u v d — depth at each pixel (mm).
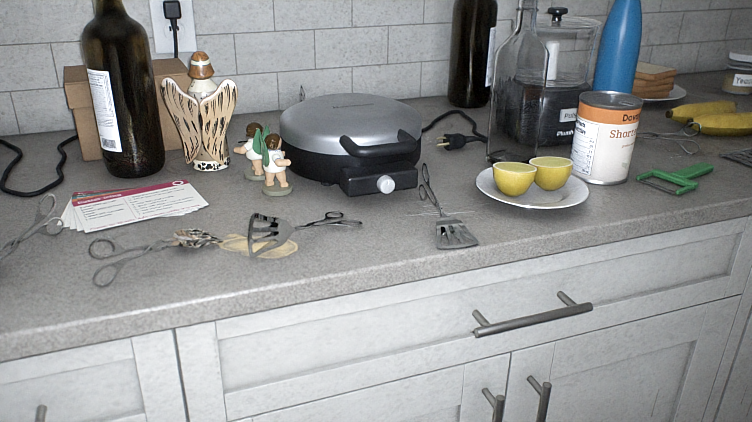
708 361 1014
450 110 1205
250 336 683
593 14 1354
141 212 773
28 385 614
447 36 1253
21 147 991
